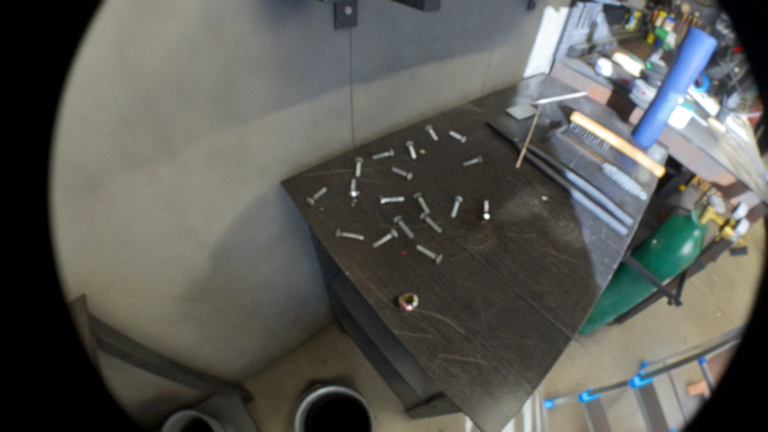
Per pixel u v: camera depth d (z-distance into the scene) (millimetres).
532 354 352
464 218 504
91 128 258
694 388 957
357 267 421
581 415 976
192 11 278
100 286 367
